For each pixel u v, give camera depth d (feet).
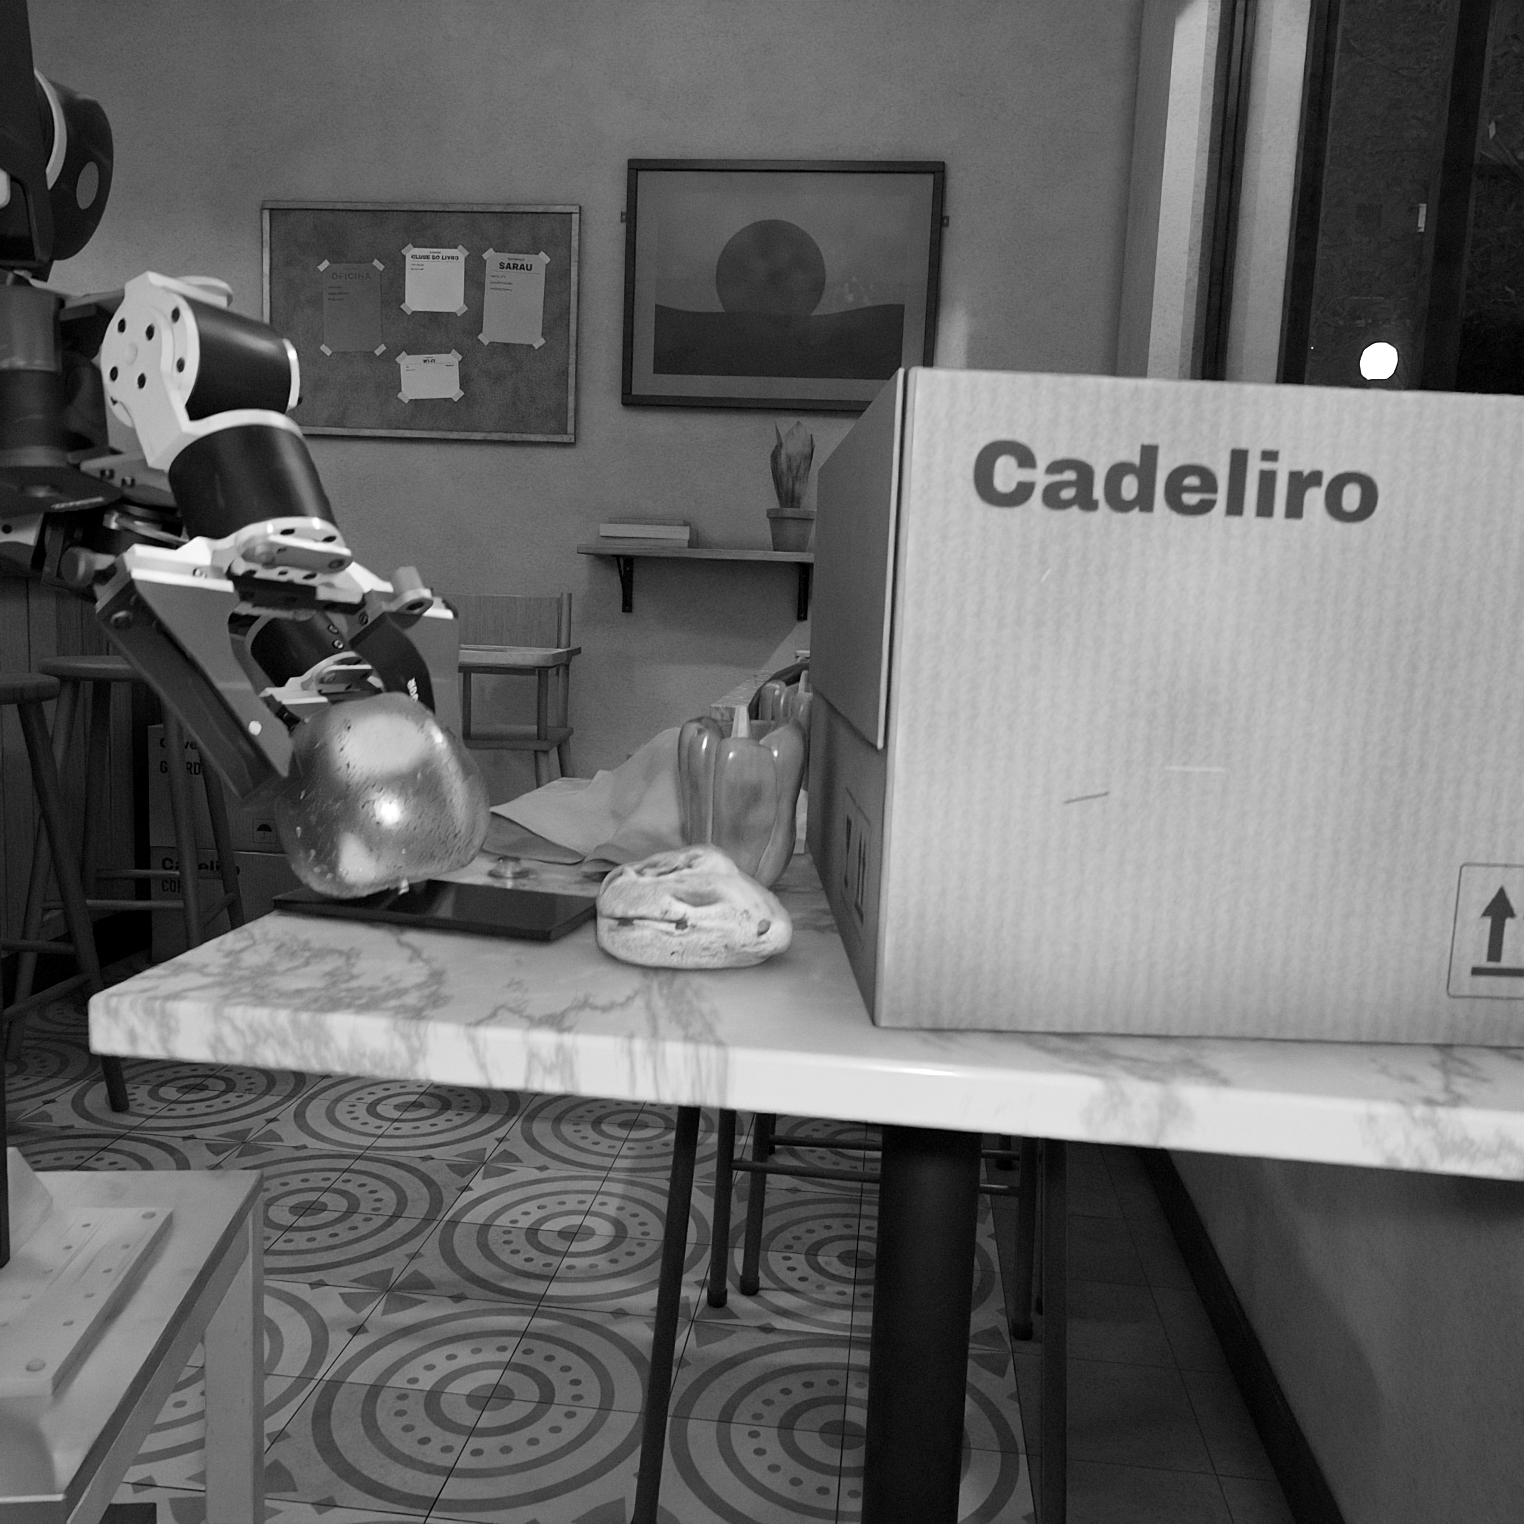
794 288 10.455
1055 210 10.216
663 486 10.794
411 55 10.596
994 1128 1.636
